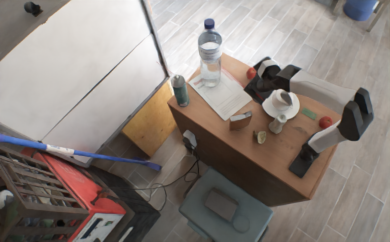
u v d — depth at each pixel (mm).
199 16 2697
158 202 1764
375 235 1493
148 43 1095
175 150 1950
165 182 1832
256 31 2512
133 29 961
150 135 1692
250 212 1060
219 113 1029
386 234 1481
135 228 1272
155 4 2879
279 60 2301
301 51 2335
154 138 1782
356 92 530
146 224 1443
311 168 887
